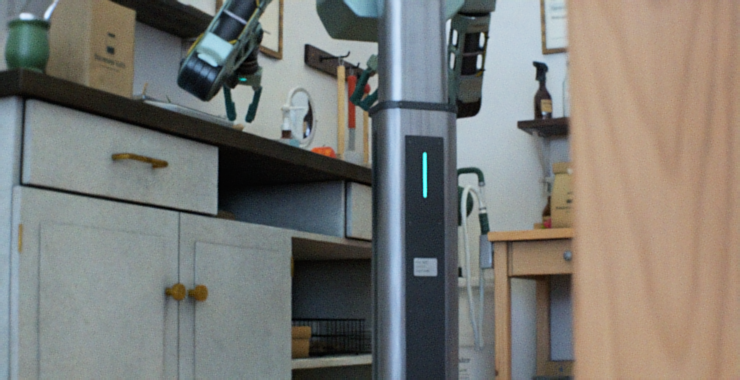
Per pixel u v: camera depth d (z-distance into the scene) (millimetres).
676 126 412
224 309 2174
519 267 3525
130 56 2027
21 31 1767
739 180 399
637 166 418
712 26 410
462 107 2550
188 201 2091
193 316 2080
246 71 2512
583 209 426
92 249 1815
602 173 424
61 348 1724
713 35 409
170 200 2037
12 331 1642
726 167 402
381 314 2036
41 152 1717
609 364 414
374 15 2206
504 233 3538
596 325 418
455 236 2081
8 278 1655
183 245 2065
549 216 3925
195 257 2096
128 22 2028
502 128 4166
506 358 3507
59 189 1766
